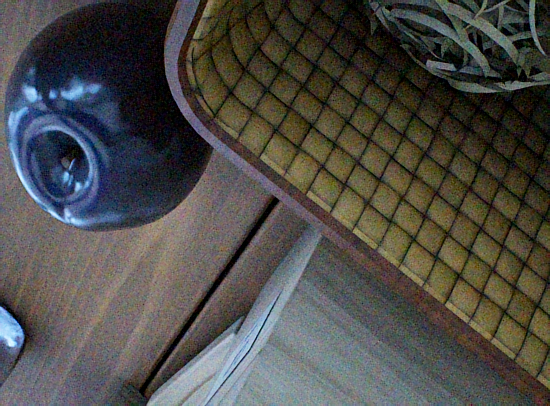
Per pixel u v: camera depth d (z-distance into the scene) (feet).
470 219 0.876
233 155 0.844
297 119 0.859
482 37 0.768
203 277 1.426
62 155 1.068
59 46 1.044
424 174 0.878
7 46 1.314
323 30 0.899
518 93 0.937
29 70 1.048
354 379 0.970
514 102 0.935
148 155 1.034
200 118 0.837
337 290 1.004
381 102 0.890
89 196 1.047
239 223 1.312
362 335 0.993
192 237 1.380
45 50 1.049
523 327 0.854
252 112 0.848
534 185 0.909
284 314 0.971
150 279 1.495
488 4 0.749
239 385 0.947
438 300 0.845
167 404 1.590
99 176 1.032
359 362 0.979
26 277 1.670
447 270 0.851
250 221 1.298
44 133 1.043
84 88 1.018
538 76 0.810
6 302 1.760
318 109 0.868
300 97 0.867
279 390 0.935
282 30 0.884
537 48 0.778
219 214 1.320
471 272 0.857
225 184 1.276
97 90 1.018
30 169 1.064
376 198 0.855
